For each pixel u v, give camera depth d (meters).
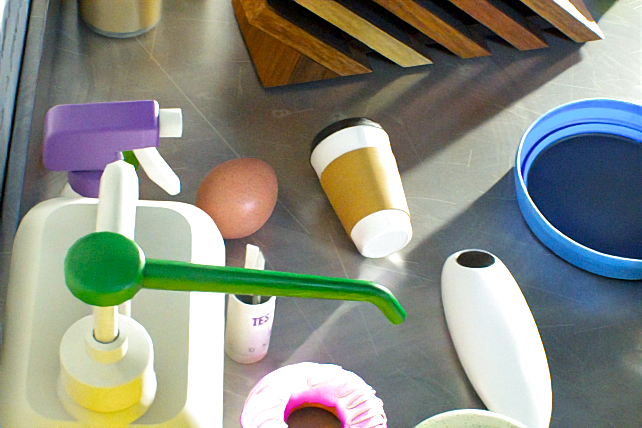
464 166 1.246
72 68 1.270
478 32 1.335
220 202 1.127
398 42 1.276
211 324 0.845
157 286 0.718
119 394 0.766
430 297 1.155
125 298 0.710
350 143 1.165
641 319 1.163
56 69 1.267
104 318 0.741
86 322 0.781
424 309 1.147
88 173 0.942
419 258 1.179
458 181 1.235
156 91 1.263
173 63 1.286
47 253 0.852
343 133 1.169
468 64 1.324
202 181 1.148
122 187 0.831
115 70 1.274
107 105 0.925
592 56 1.349
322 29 1.266
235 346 1.083
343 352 1.114
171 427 0.791
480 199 1.225
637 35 1.374
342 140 1.168
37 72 1.154
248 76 1.286
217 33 1.315
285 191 1.208
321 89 1.285
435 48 1.333
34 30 1.182
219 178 1.135
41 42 1.175
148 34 1.306
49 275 0.843
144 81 1.269
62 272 0.845
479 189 1.231
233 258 1.159
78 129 0.912
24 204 1.093
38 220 0.871
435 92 1.297
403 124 1.269
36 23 1.188
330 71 1.279
